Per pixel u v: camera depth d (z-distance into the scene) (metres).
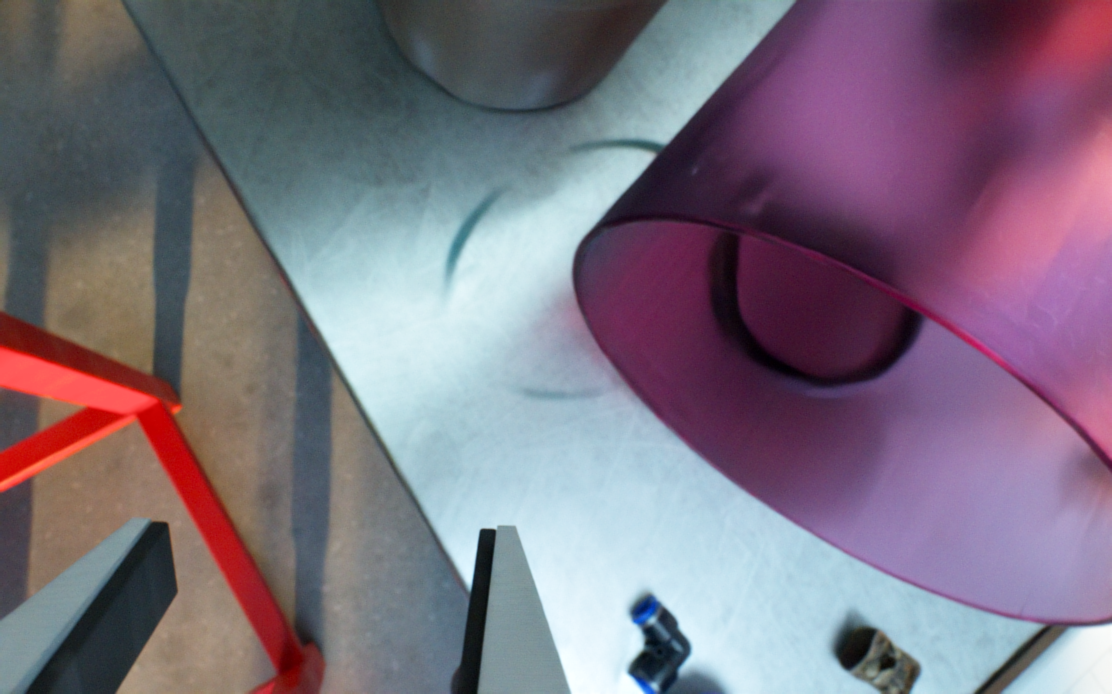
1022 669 0.422
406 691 1.229
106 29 1.282
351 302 0.395
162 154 1.271
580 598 0.394
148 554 0.100
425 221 0.405
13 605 1.161
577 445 0.403
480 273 0.406
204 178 1.277
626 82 0.432
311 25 0.409
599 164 0.424
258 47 0.403
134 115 1.272
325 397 1.264
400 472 0.389
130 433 1.214
